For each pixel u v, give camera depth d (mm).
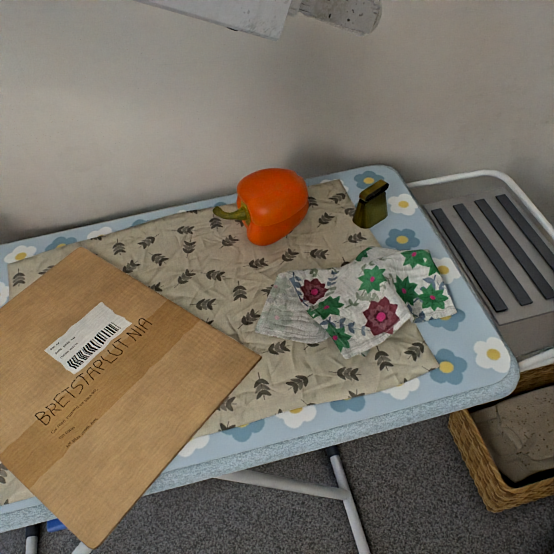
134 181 685
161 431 465
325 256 597
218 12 206
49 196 669
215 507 1277
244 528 1241
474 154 798
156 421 472
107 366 512
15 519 431
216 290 574
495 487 1128
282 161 720
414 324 528
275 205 567
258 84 628
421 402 474
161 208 728
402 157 768
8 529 436
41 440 464
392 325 503
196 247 619
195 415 473
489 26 644
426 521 1225
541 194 906
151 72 585
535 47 683
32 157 623
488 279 587
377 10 283
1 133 592
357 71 647
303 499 1277
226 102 635
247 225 602
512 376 487
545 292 570
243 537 1228
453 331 521
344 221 631
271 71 619
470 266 601
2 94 560
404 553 1183
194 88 611
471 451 1221
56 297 576
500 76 704
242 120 658
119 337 534
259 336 531
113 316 553
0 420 481
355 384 488
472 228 640
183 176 698
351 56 630
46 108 584
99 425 471
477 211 663
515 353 1343
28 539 1227
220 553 1208
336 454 1317
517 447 1229
